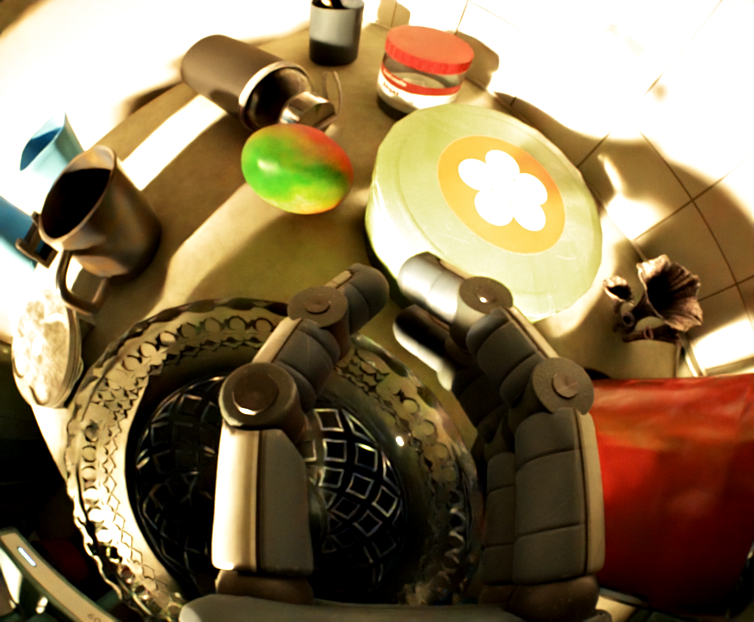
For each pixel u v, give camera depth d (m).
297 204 0.210
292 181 0.188
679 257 0.257
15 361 0.143
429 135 0.202
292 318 0.081
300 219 0.255
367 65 0.322
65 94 0.167
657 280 0.221
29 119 0.142
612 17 0.144
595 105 0.239
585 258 0.195
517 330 0.068
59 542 0.601
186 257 0.233
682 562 0.050
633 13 0.122
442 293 0.080
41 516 0.664
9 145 0.135
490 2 0.226
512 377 0.064
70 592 0.141
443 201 0.188
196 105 0.277
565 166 0.217
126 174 0.166
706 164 0.167
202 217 0.244
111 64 0.191
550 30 0.208
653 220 0.265
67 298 0.145
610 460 0.114
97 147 0.149
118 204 0.160
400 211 0.182
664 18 0.099
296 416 0.067
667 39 0.115
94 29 0.130
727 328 0.225
